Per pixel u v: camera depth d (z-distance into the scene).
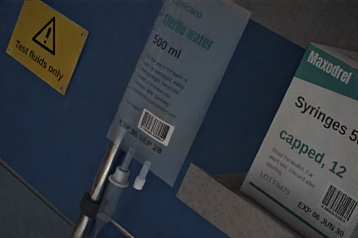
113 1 1.171
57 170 1.240
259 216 0.732
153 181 1.122
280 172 0.782
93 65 1.194
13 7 1.307
